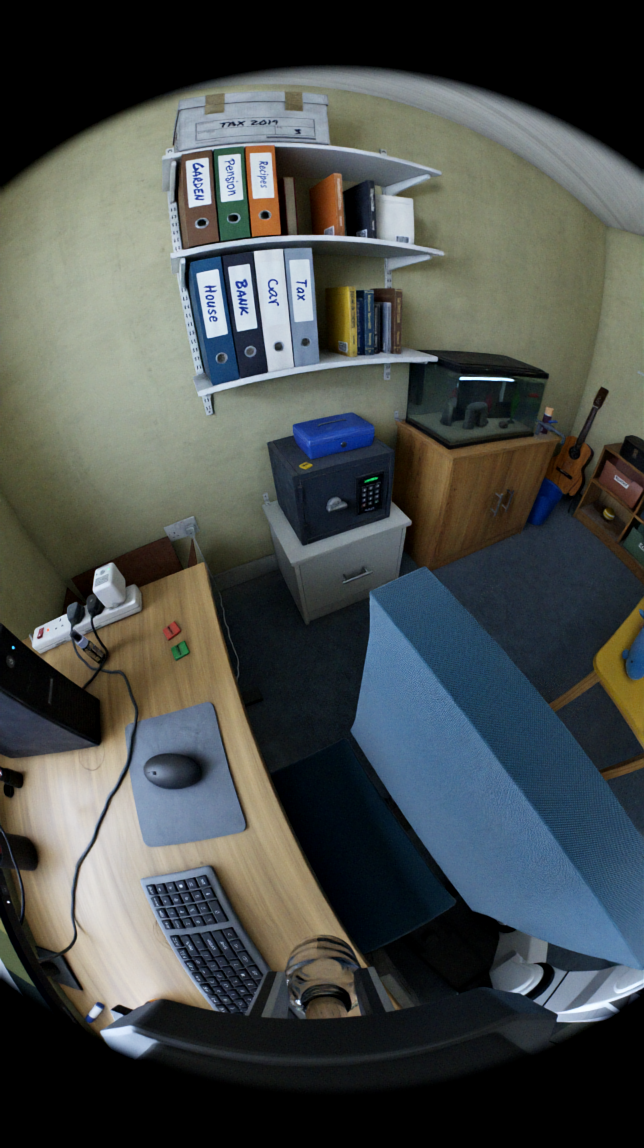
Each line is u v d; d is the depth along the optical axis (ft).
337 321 2.608
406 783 1.119
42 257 0.873
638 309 2.673
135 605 2.013
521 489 4.805
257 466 4.068
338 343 2.807
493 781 0.524
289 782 1.813
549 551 5.619
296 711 3.958
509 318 3.543
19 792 1.088
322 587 4.339
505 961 0.833
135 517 3.714
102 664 1.762
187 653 1.849
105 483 3.181
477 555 5.611
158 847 1.087
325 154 0.869
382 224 1.702
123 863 0.982
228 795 1.307
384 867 1.408
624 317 3.165
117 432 2.851
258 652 4.550
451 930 1.611
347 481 3.441
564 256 2.526
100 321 1.868
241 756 1.457
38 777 1.205
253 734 1.563
